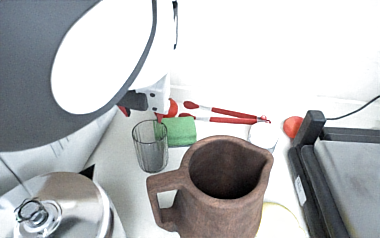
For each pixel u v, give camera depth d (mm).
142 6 106
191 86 650
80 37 76
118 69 107
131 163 491
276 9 493
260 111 636
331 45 527
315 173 373
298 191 422
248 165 315
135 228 389
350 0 463
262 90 630
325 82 591
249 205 242
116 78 108
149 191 257
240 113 593
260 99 617
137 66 121
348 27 496
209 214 252
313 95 621
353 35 506
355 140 429
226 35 543
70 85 83
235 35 541
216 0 496
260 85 621
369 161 361
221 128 580
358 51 528
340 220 310
